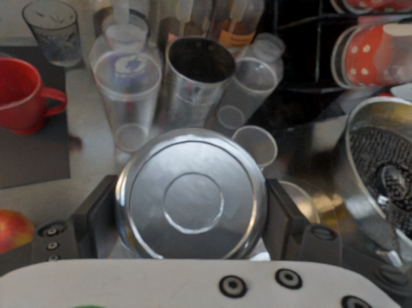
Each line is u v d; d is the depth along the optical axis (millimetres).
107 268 60
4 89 392
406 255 370
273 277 58
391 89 661
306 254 77
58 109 388
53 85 464
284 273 58
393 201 448
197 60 389
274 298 51
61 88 464
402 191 464
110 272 58
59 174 384
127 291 52
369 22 459
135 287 53
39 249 75
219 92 342
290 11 546
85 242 91
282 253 99
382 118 523
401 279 73
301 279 57
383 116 519
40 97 354
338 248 80
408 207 442
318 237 87
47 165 387
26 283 55
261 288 54
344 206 434
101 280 55
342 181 417
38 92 347
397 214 430
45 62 487
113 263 62
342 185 418
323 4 579
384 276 75
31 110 349
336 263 73
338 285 57
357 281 59
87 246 92
